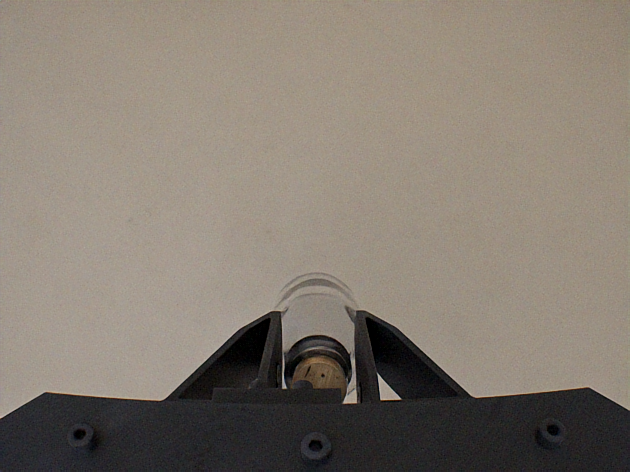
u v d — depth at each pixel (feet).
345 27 1.350
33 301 1.262
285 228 1.241
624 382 1.080
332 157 1.270
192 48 1.382
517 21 1.311
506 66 1.283
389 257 1.202
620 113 1.227
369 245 1.213
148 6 1.434
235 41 1.373
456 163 1.237
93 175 1.324
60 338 1.232
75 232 1.293
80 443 0.209
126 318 1.228
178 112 1.339
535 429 0.225
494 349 1.133
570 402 0.237
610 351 1.101
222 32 1.384
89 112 1.370
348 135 1.279
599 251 1.156
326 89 1.313
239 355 0.427
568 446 0.215
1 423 0.222
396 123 1.274
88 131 1.356
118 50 1.408
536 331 1.131
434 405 0.241
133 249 1.266
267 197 1.262
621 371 1.087
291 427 0.231
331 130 1.286
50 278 1.271
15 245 1.303
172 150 1.316
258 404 0.243
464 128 1.255
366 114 1.287
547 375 1.106
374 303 1.182
